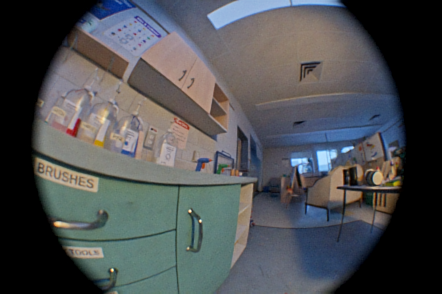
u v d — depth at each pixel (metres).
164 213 0.172
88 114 0.296
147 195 0.151
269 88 2.081
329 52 0.742
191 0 0.517
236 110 2.527
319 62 1.114
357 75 0.685
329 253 0.283
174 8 0.596
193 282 0.154
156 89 0.620
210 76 0.995
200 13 0.735
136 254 0.088
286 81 1.763
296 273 0.266
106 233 0.065
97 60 0.245
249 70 1.727
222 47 1.319
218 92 1.303
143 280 0.062
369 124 1.560
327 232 0.606
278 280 0.263
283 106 2.512
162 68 0.491
